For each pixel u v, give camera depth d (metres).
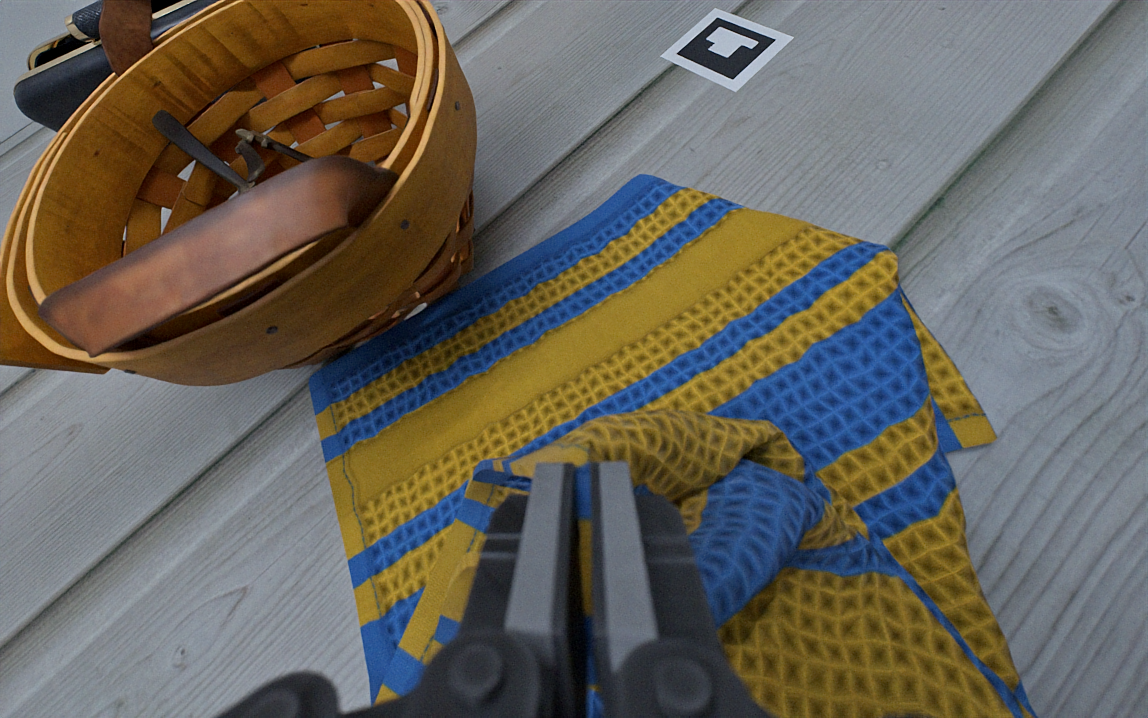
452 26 0.371
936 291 0.189
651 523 0.073
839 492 0.157
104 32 0.218
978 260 0.191
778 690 0.121
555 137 0.284
